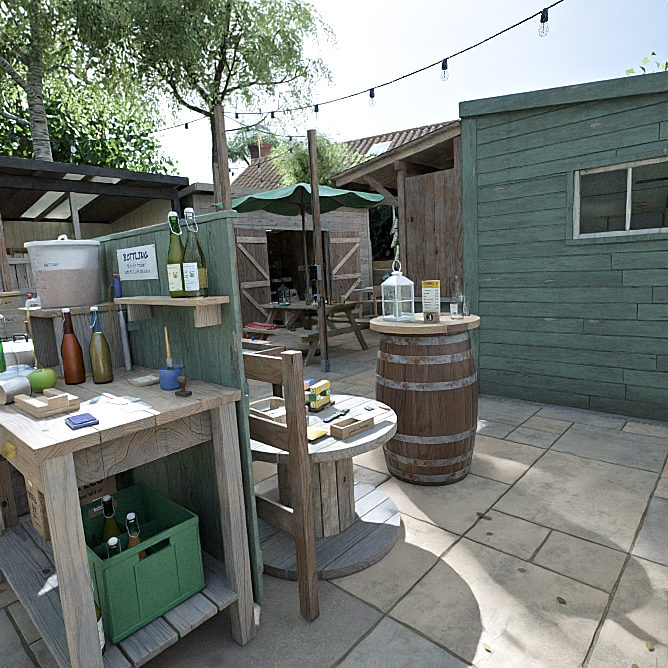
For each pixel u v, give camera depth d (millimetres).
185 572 1469
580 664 1400
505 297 3844
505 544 2004
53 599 1526
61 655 1296
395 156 4378
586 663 1407
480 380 4109
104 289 2080
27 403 1318
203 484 1720
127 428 1195
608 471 2608
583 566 1834
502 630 1543
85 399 1448
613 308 3320
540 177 3523
